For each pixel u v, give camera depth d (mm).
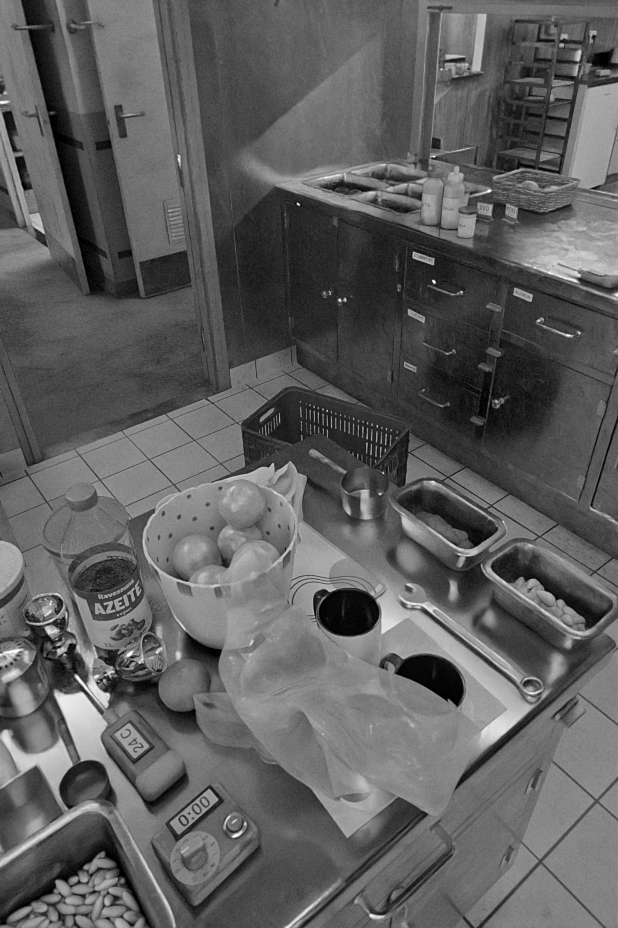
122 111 3533
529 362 2141
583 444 2094
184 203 2753
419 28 2791
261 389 3204
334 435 2631
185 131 2513
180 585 772
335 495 1143
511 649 876
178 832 661
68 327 3835
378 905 855
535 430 2231
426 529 973
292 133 2778
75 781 742
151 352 3551
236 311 3030
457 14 5580
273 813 713
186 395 3171
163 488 2604
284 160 2815
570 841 1518
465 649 878
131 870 588
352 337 2859
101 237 3991
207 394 3174
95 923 604
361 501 1064
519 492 2475
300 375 3305
